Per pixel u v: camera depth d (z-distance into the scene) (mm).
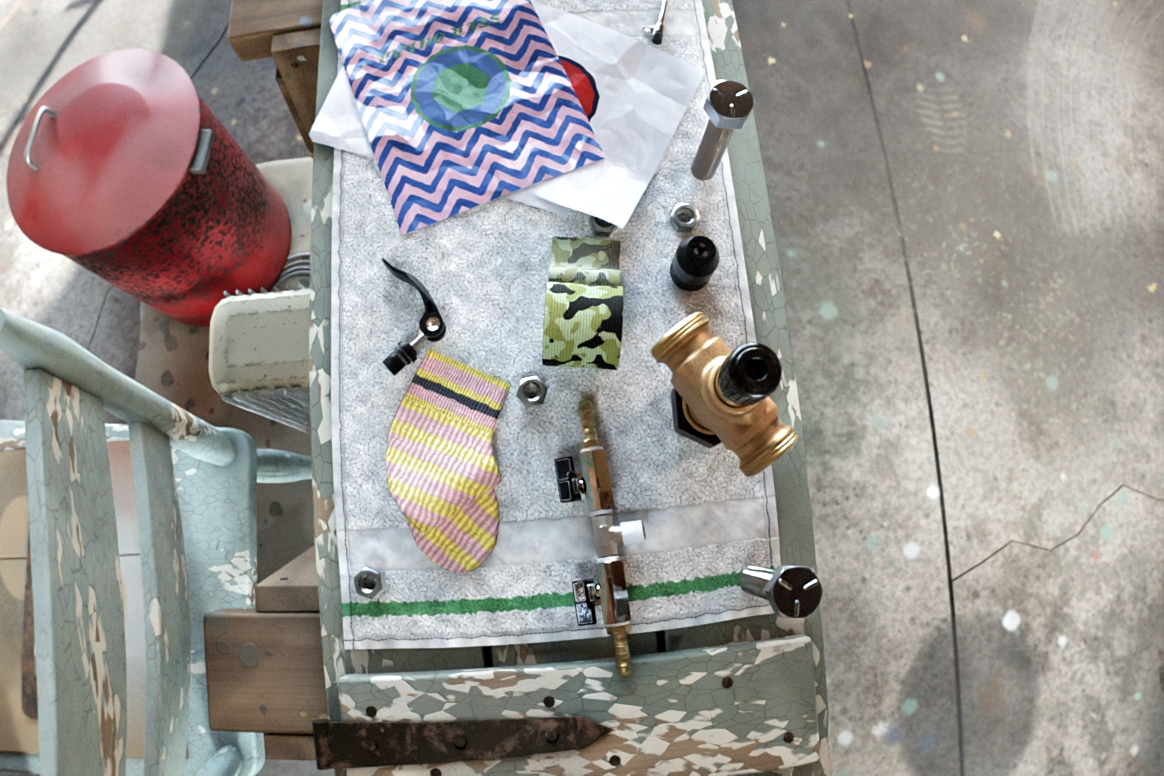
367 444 498
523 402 497
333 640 477
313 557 594
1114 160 1347
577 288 474
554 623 482
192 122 859
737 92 446
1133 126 1368
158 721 442
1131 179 1342
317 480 496
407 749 446
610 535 473
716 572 492
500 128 540
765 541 498
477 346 513
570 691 460
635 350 517
